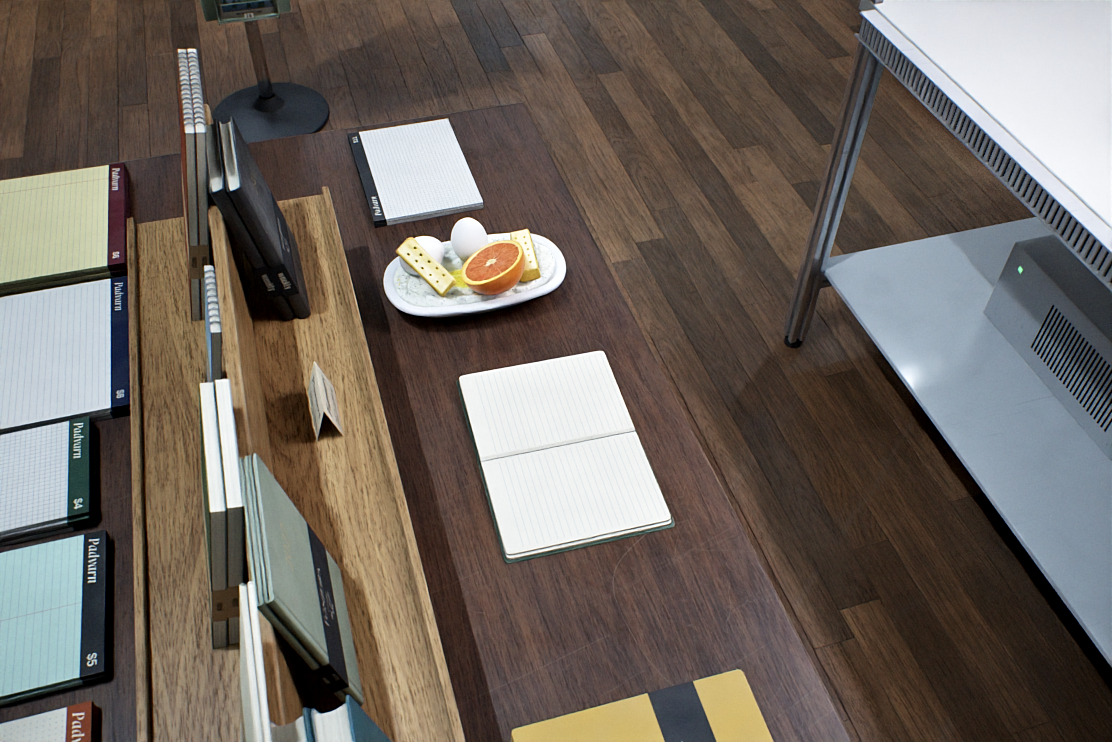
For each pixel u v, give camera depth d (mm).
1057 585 1615
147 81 3018
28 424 1045
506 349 1160
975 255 2184
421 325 1184
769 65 3170
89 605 901
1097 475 1772
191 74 948
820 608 1837
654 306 2386
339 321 1043
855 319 2372
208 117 1049
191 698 758
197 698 758
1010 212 2674
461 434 1070
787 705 870
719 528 995
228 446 706
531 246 1200
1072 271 1863
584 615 925
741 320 2360
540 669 887
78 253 1223
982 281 2125
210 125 984
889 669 1757
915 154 2849
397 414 1088
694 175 2754
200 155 903
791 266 2499
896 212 2661
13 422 1045
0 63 3069
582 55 3185
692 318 2361
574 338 1175
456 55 3167
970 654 1781
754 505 1993
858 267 2147
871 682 1739
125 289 1189
